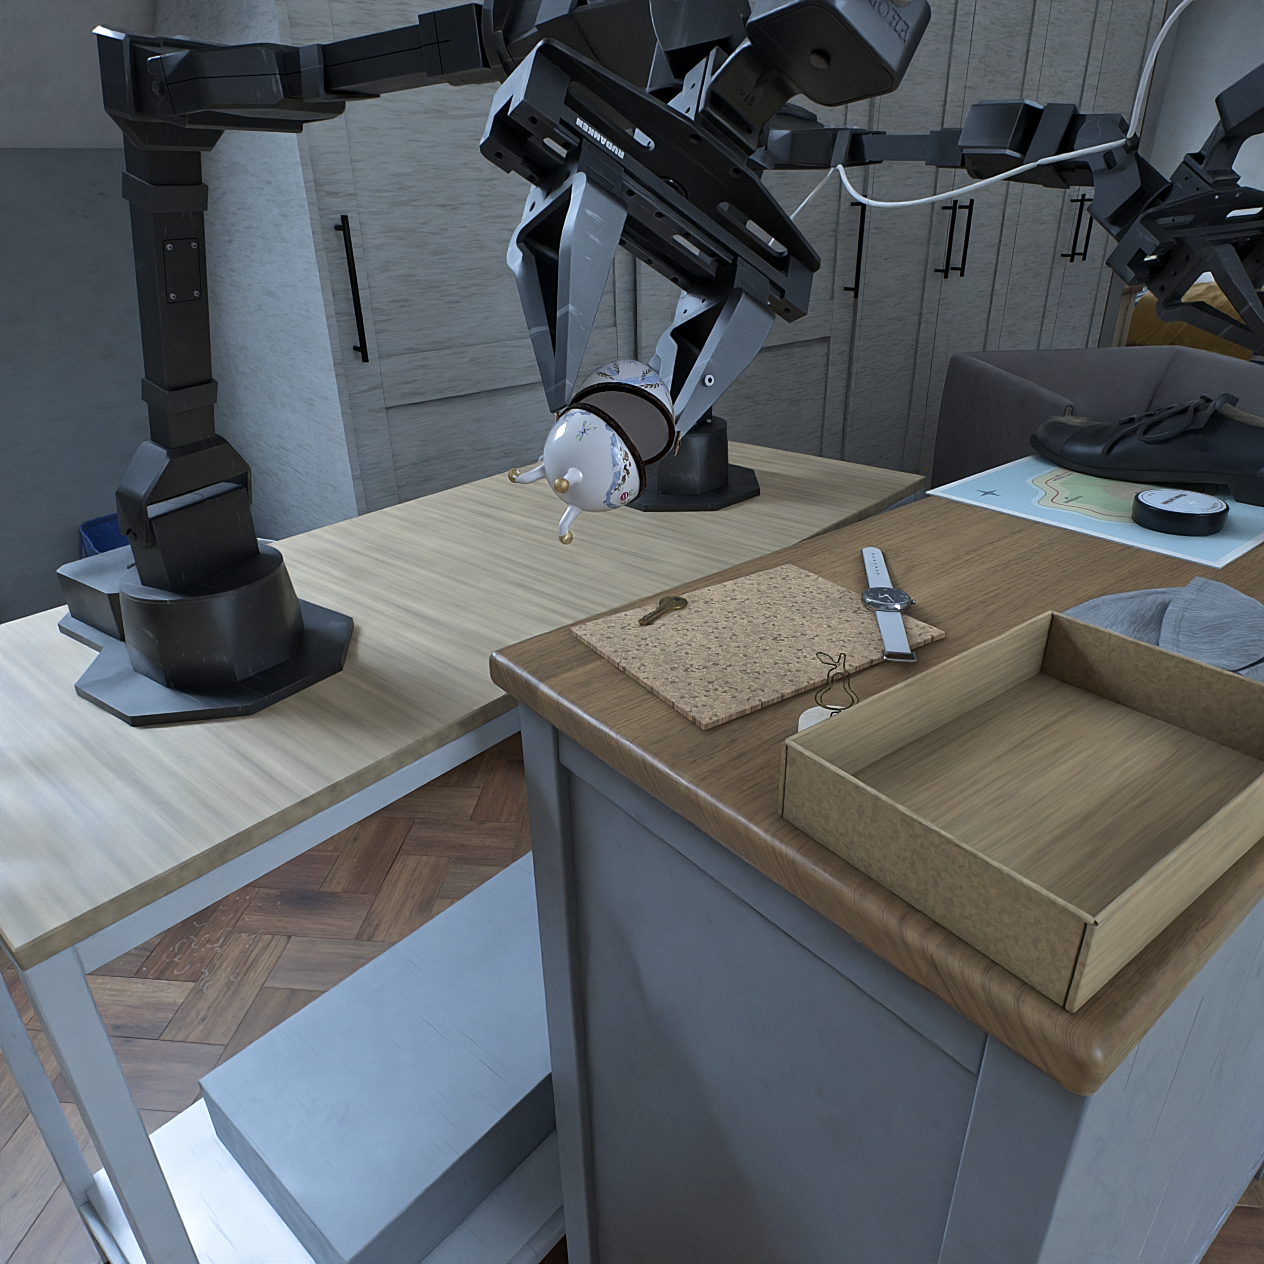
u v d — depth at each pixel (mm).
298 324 1658
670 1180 720
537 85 319
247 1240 988
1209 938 389
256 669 720
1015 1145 398
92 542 2167
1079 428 999
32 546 2191
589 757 603
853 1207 530
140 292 605
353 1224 902
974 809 460
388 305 1666
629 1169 780
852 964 454
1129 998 357
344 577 921
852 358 2465
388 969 1197
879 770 492
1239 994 530
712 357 360
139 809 579
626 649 627
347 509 1744
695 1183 686
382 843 1819
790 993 515
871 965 443
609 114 450
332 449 1712
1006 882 358
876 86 315
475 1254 970
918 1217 484
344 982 1179
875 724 486
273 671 724
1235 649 580
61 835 557
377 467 1750
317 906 1663
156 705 679
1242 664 574
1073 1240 444
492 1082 1042
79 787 602
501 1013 1129
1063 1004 353
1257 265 645
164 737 656
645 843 593
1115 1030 345
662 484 1109
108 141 2008
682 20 364
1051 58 2569
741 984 553
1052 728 526
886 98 2214
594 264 325
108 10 1724
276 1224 1003
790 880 443
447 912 1289
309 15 1426
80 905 501
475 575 918
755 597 701
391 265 1645
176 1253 609
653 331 2019
